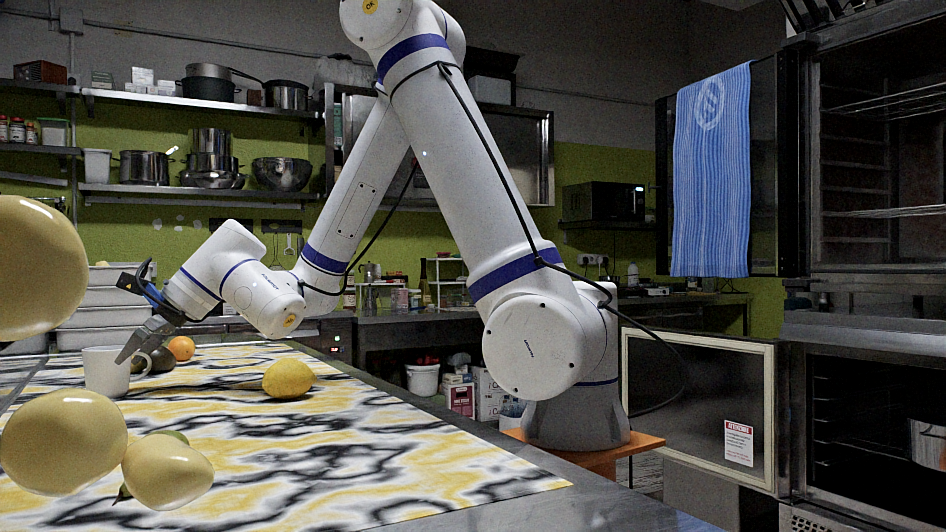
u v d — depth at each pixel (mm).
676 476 2439
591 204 4621
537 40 4834
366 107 3787
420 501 657
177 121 3663
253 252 1263
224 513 627
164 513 633
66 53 3407
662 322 4588
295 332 3381
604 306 1063
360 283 4102
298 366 1163
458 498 665
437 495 675
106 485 715
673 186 2500
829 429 2036
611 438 1118
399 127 1243
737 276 2174
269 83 3683
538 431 1137
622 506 643
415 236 4366
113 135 3512
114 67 3513
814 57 2001
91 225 3464
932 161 2100
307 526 595
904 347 1672
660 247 2597
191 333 3151
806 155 2005
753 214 2215
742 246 2155
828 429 2034
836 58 2016
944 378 2082
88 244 3458
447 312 3718
